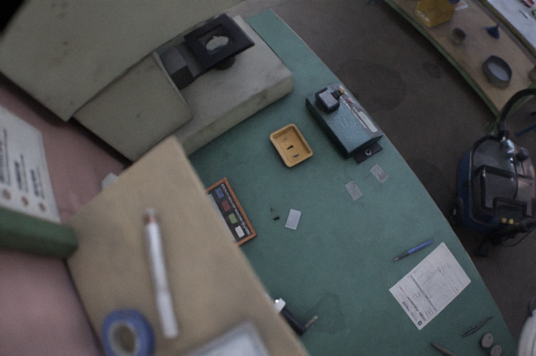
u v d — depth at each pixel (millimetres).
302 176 903
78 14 307
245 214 874
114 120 620
